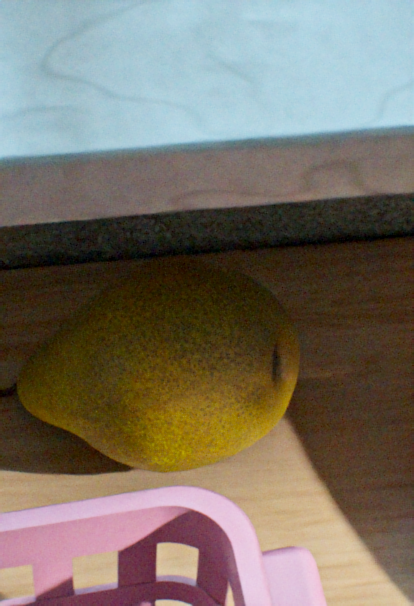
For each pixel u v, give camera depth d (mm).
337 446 623
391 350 651
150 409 566
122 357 566
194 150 514
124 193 525
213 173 521
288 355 595
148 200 528
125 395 567
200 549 522
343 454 620
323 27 547
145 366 564
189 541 522
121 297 577
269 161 519
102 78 534
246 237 692
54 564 524
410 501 606
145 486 614
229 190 527
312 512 604
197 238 690
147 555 528
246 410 571
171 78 533
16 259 690
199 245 693
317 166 523
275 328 583
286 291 673
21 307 672
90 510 512
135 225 681
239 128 517
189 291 574
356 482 612
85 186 521
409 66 533
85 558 595
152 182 522
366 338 656
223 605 531
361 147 518
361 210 685
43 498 612
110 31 549
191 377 564
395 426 628
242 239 692
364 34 544
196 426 569
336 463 618
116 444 578
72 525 512
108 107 525
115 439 576
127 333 567
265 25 549
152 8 556
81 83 533
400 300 668
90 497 611
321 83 530
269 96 526
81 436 599
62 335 596
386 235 698
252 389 570
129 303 573
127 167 516
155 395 565
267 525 601
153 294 573
